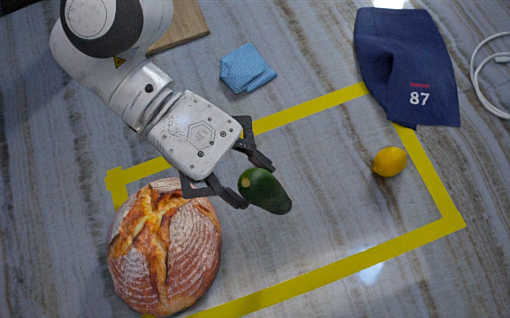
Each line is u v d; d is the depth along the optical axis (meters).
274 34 1.036
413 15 1.027
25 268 0.844
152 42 0.627
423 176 0.859
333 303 0.774
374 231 0.822
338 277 0.792
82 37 0.497
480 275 0.769
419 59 0.968
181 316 0.785
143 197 0.783
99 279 0.825
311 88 0.965
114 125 0.967
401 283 0.777
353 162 0.885
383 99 0.923
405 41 0.995
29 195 0.912
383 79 0.948
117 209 0.883
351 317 0.761
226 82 0.975
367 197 0.852
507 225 0.802
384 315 0.757
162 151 0.614
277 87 0.973
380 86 0.938
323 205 0.852
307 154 0.900
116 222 0.777
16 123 0.994
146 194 0.793
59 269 0.839
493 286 0.758
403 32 1.004
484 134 0.886
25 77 1.050
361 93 0.950
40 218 0.888
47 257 0.851
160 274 0.729
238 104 0.963
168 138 0.610
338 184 0.868
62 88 1.024
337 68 0.982
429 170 0.863
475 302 0.749
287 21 1.050
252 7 1.078
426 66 0.960
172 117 0.617
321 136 0.915
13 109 1.012
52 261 0.847
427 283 0.773
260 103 0.959
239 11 1.076
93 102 0.998
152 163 0.920
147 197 0.787
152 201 0.771
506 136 0.880
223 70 0.998
